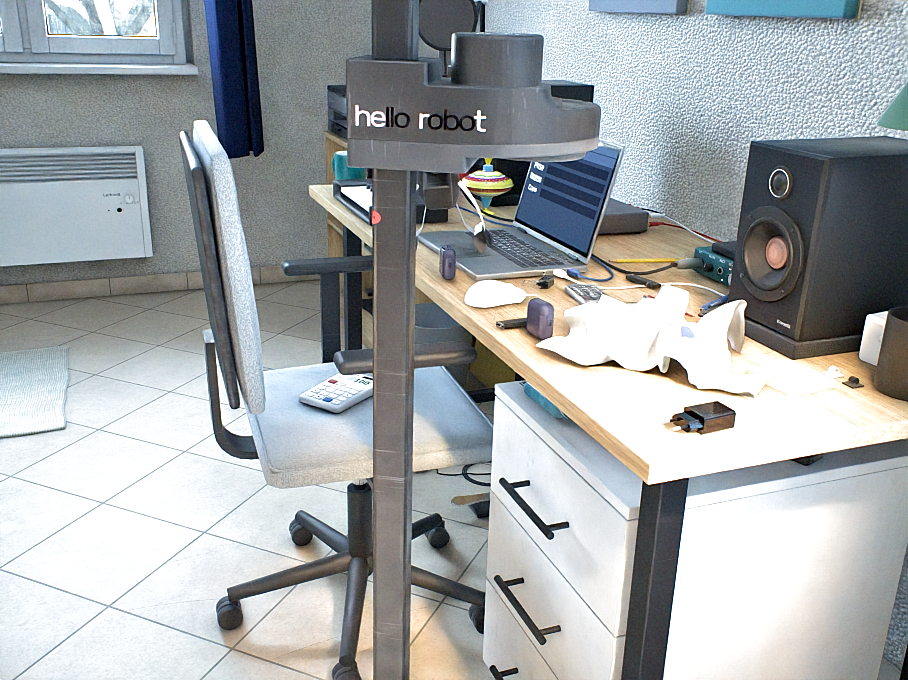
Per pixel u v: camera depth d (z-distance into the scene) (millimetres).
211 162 1338
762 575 1283
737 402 1123
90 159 3549
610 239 1898
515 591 1523
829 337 1284
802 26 1726
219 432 1665
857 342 1298
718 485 1212
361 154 838
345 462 1554
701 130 2036
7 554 2055
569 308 1455
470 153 822
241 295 1408
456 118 813
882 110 1573
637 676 1174
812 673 1398
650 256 1776
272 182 3923
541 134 832
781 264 1284
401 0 803
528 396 1455
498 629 1613
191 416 2748
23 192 3492
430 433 1645
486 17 3039
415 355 1438
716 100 1978
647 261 1730
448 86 805
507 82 805
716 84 1973
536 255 1704
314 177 3982
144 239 3711
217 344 1554
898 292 1297
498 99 807
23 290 3694
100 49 3505
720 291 1566
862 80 1607
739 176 1932
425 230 1929
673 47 2102
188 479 2390
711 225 2036
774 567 1287
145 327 3471
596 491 1229
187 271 3916
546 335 1294
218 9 3314
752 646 1326
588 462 1262
